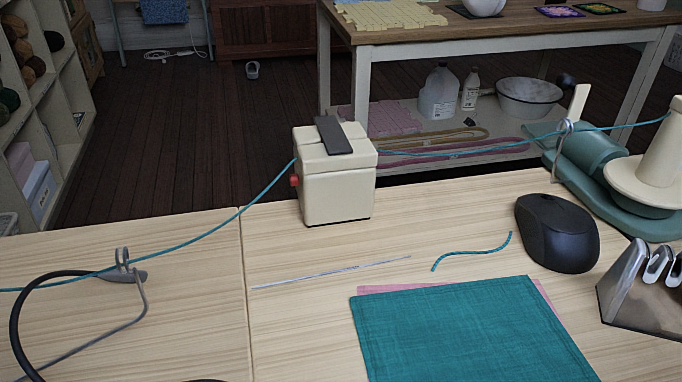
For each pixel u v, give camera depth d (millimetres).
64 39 2183
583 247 406
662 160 430
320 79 2096
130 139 2369
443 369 331
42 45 1875
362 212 461
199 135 2412
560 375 328
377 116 2086
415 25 1430
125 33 3413
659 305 347
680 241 450
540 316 371
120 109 2654
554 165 462
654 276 341
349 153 422
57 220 1831
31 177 1690
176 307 378
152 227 460
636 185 446
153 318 368
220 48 3146
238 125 2508
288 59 3356
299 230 458
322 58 2041
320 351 345
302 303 382
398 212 483
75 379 324
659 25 1638
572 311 378
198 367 333
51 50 2116
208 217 473
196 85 2950
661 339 357
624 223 451
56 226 1801
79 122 2252
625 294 352
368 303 380
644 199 429
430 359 338
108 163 2180
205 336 355
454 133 2003
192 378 326
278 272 411
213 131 2449
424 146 1908
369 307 377
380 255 430
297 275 408
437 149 1867
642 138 2433
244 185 2043
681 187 444
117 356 340
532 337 354
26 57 1765
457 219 475
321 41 1996
